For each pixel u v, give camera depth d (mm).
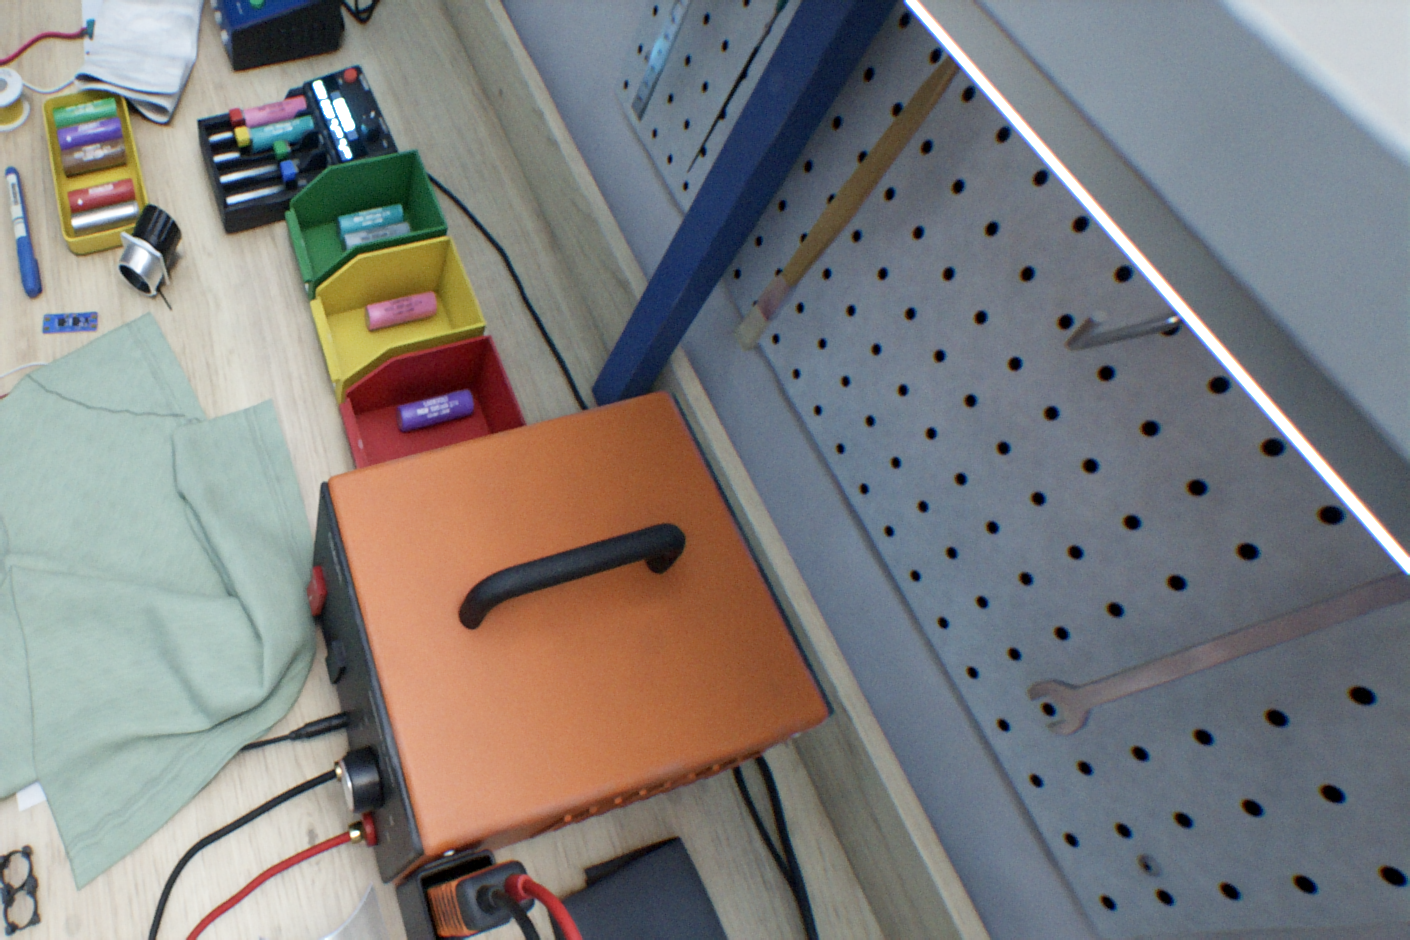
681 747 377
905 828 439
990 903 433
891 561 435
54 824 484
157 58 765
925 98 347
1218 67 105
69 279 670
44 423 604
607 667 393
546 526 426
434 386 612
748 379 546
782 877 482
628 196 643
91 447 596
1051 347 339
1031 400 350
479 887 321
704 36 505
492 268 688
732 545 425
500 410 583
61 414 608
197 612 509
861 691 496
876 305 417
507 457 445
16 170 708
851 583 489
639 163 622
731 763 410
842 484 459
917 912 441
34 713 505
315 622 544
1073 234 324
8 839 479
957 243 370
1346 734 270
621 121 635
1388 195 93
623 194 649
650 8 550
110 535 565
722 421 579
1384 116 93
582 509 432
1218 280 112
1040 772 375
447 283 643
